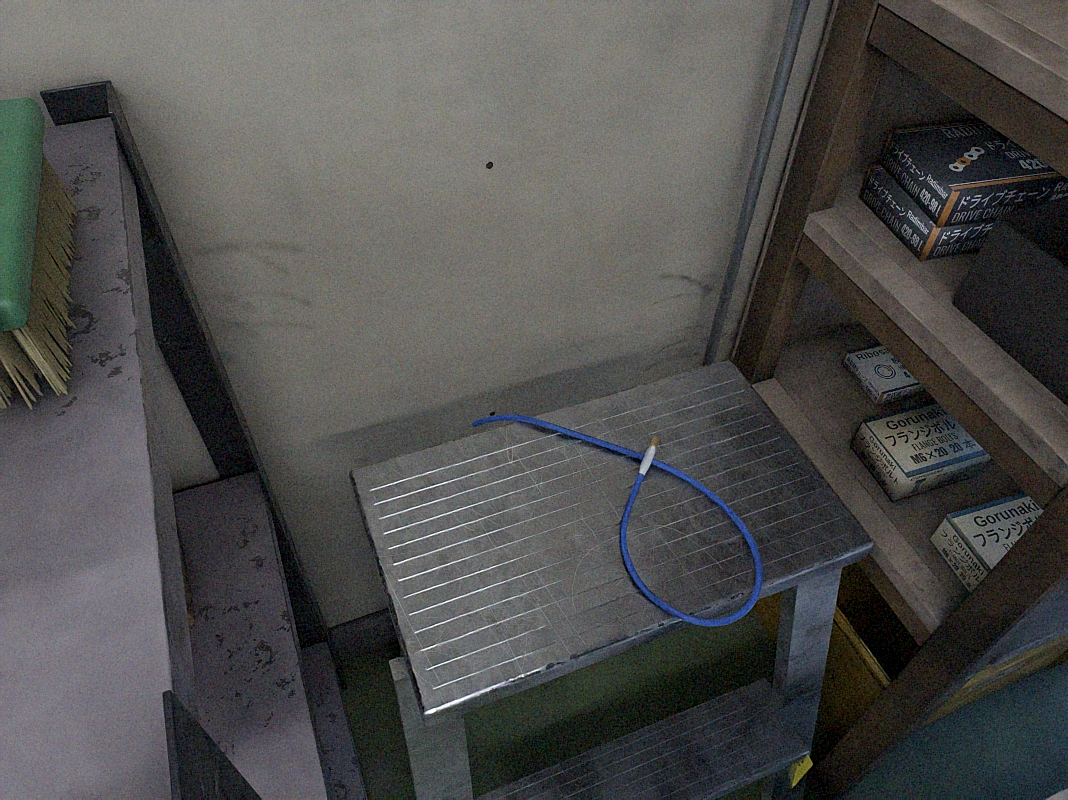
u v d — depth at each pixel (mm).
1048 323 581
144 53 487
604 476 636
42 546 294
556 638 546
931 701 764
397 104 571
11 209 330
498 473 638
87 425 333
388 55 544
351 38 526
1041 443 568
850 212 742
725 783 757
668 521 609
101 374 352
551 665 535
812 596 684
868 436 823
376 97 561
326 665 1035
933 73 571
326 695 1009
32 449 324
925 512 803
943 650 728
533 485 630
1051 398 591
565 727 1074
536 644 544
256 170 567
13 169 349
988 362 615
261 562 706
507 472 639
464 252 690
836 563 597
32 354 323
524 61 584
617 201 714
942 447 801
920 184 683
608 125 652
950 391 638
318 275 650
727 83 666
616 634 549
